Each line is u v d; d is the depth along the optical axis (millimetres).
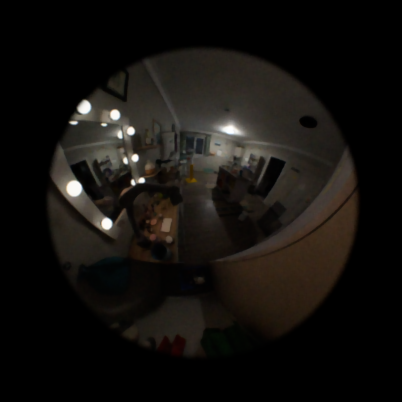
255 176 2793
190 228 1382
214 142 3226
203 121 1525
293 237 68
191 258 940
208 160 4022
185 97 420
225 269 351
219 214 1755
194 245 1125
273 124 537
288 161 1115
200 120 1460
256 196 2826
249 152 2826
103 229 145
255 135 1544
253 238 1271
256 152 2395
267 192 3390
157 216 642
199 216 1647
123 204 169
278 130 606
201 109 835
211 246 1139
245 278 172
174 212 717
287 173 1276
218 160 4100
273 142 1300
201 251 1054
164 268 727
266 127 781
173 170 1196
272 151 1593
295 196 1106
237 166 3309
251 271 158
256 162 2577
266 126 744
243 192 1865
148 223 535
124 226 344
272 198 2049
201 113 1020
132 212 232
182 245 720
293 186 1144
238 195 1914
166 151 1323
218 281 432
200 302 320
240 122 1103
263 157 2094
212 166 4352
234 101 417
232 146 3471
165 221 605
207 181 3189
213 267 599
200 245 1137
